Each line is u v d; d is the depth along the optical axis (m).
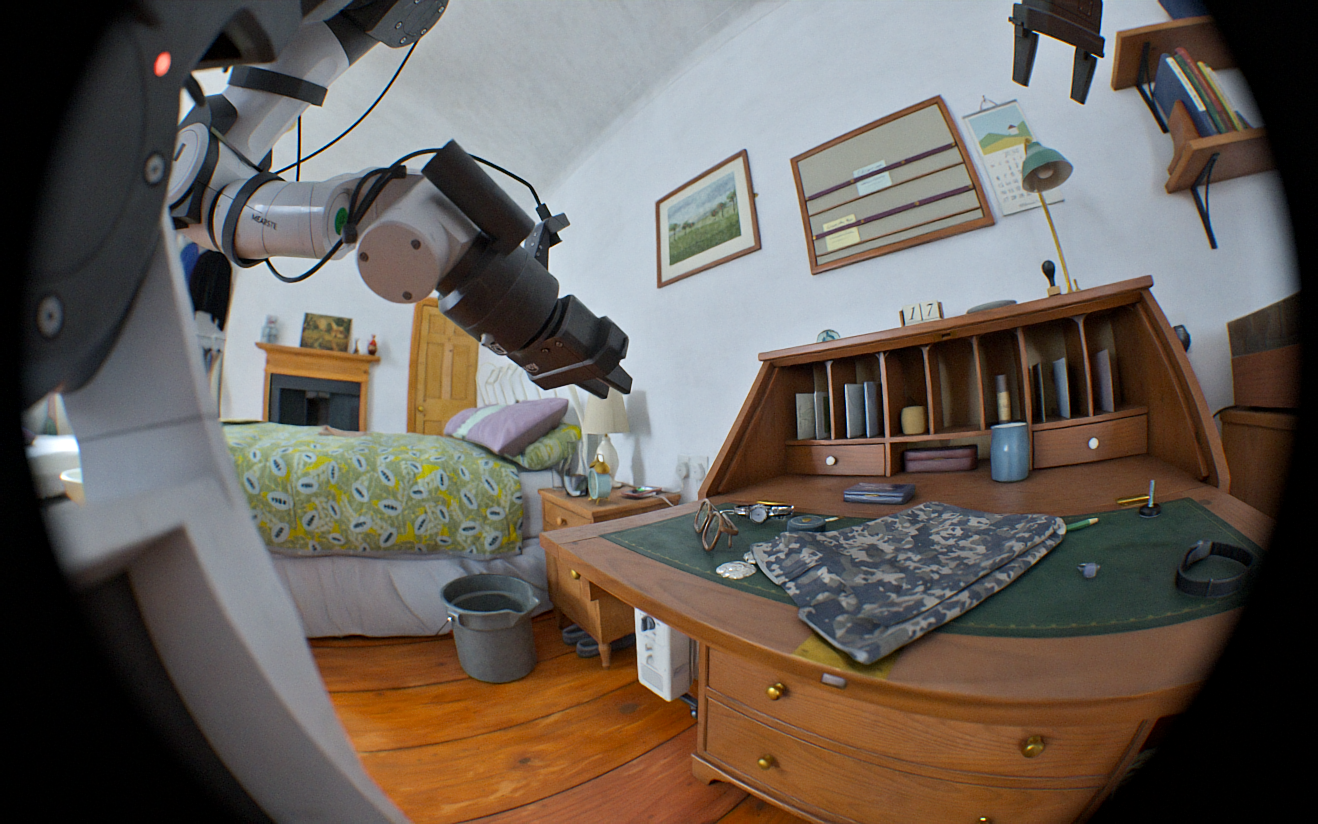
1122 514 0.151
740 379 1.178
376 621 0.873
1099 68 0.315
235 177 0.170
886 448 0.630
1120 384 0.358
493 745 0.535
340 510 0.892
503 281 0.268
